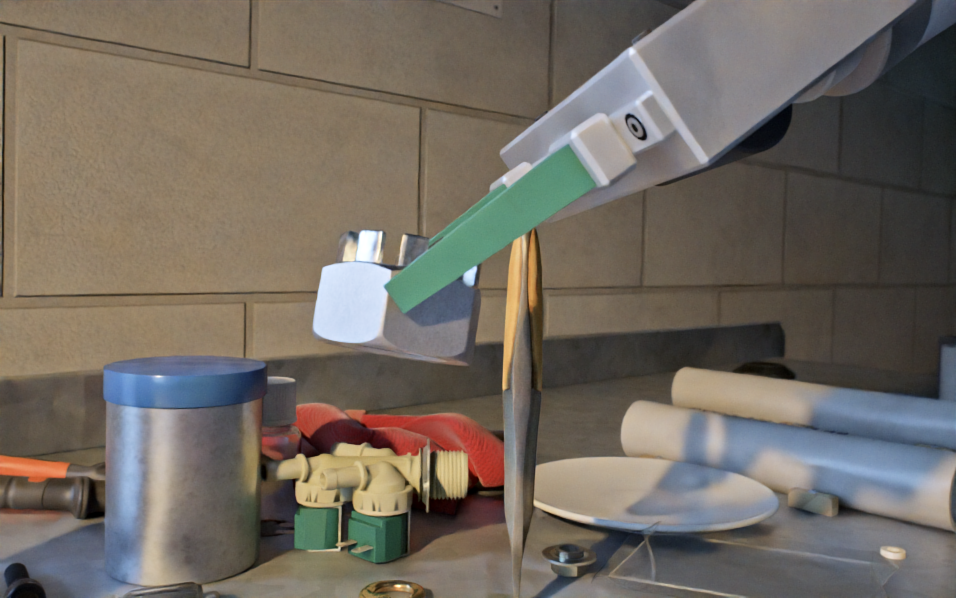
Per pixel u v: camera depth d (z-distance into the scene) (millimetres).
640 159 248
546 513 556
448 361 268
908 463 547
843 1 230
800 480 592
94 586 419
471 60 991
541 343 387
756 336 1421
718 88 221
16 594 377
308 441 626
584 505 550
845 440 583
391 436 581
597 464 634
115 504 426
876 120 1761
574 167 239
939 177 2014
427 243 253
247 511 443
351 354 869
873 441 576
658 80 218
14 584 382
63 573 435
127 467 421
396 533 463
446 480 477
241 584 427
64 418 682
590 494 578
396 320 246
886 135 1798
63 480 524
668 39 219
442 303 253
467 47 986
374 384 889
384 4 904
